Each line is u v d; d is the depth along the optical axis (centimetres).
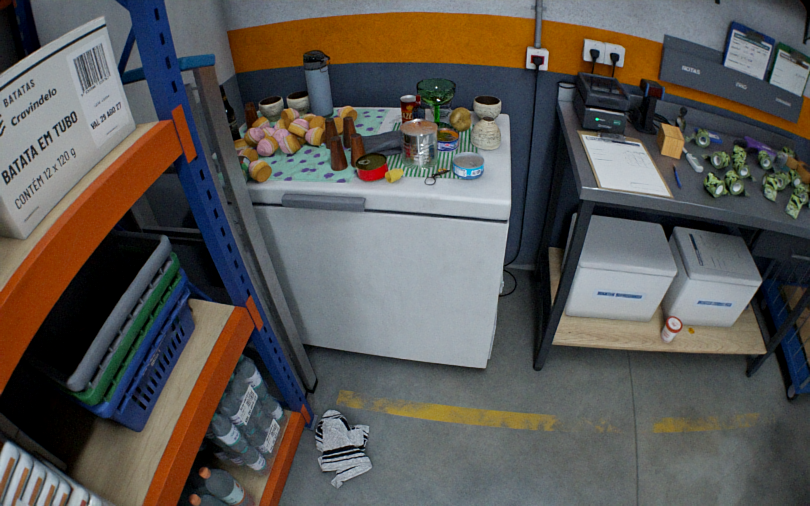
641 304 146.5
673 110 130.7
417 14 132.4
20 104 38.3
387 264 130.7
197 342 95.2
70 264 47.8
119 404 68.4
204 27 131.7
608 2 112.2
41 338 69.0
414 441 147.4
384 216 117.9
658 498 116.9
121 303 68.6
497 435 146.5
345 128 126.2
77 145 52.5
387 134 133.8
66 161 50.8
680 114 130.7
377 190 112.8
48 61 41.3
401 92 155.9
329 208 115.7
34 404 75.3
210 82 80.3
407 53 144.0
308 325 162.7
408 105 125.9
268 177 120.6
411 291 137.0
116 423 77.7
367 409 158.1
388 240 123.8
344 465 138.9
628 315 152.2
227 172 93.7
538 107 148.2
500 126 137.1
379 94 158.1
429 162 117.0
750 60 102.7
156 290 78.5
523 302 191.7
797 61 91.3
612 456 133.5
